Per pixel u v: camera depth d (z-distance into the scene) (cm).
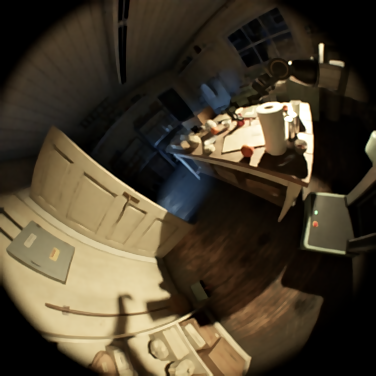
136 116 232.8
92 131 184.3
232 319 30.5
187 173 233.0
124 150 236.6
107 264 62.0
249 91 17.2
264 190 77.6
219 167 115.3
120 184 74.6
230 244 90.4
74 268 30.9
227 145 64.5
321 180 43.4
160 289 74.5
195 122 117.8
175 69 208.1
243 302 39.9
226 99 230.4
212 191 154.0
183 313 50.7
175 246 134.2
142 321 27.1
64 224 49.9
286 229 58.1
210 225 121.8
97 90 86.7
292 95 64.5
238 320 27.0
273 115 22.5
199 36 69.3
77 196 56.4
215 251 95.8
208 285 71.8
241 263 69.7
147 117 225.7
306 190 56.5
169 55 120.9
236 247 84.1
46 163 31.7
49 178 36.3
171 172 287.1
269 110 23.2
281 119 22.1
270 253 57.1
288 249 46.5
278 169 31.9
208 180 174.3
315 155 55.2
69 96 45.5
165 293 71.9
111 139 222.4
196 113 138.1
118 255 81.8
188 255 112.5
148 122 256.2
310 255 26.8
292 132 26.6
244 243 81.2
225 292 57.1
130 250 99.5
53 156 35.1
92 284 32.6
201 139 101.2
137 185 294.8
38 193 29.1
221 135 79.6
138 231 96.9
